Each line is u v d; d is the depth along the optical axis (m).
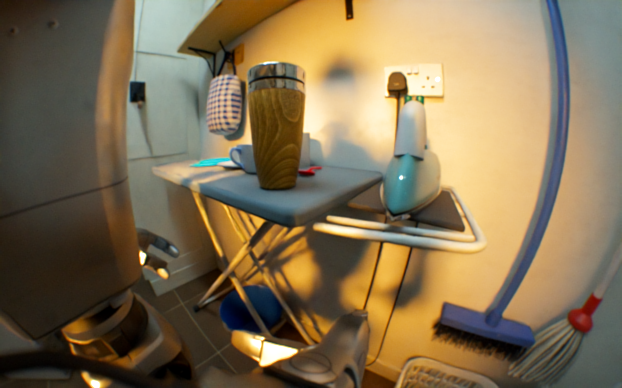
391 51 0.359
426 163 0.205
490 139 0.278
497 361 0.287
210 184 0.301
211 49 0.760
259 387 0.058
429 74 0.318
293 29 0.507
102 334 0.095
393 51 0.356
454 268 0.380
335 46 0.444
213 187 0.285
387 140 0.435
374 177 0.389
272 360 0.137
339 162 0.539
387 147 0.440
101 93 0.062
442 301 0.409
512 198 0.267
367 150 0.476
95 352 0.087
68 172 0.055
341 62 0.449
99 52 0.052
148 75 0.745
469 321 0.298
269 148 0.231
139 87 0.676
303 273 0.753
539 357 0.160
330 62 0.469
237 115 0.698
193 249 1.195
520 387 0.213
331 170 0.459
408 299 0.479
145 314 0.154
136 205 0.854
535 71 0.168
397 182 0.173
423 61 0.322
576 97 0.119
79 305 0.070
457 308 0.346
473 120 0.293
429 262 0.424
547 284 0.211
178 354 0.152
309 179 0.338
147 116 0.811
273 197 0.224
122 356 0.103
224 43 0.721
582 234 0.150
